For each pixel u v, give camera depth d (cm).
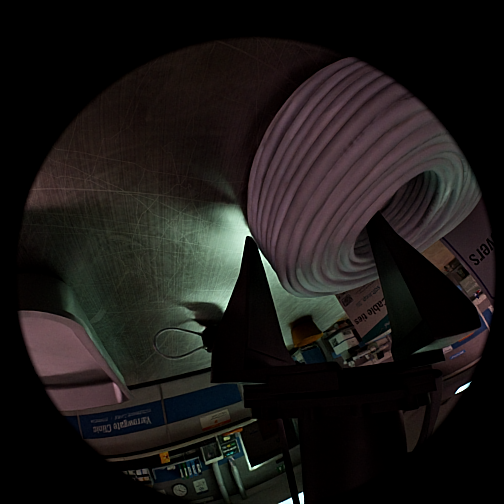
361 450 7.8
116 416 173.9
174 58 6.5
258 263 13.5
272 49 7.2
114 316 18.3
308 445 9.3
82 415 162.5
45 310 9.3
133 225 11.9
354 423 8.4
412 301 8.0
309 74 8.5
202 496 328.8
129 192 10.3
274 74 8.2
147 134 8.5
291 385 8.4
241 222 14.7
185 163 10.2
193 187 11.4
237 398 219.5
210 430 192.3
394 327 12.0
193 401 204.9
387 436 8.0
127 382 35.2
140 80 6.7
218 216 13.6
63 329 16.6
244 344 9.9
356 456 7.7
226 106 8.7
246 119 9.5
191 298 20.3
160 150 9.3
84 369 24.5
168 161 9.8
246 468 387.6
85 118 6.9
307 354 482.9
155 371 34.9
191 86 7.6
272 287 24.4
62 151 7.4
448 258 402.6
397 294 9.8
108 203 10.3
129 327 20.7
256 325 11.3
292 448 436.1
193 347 31.3
